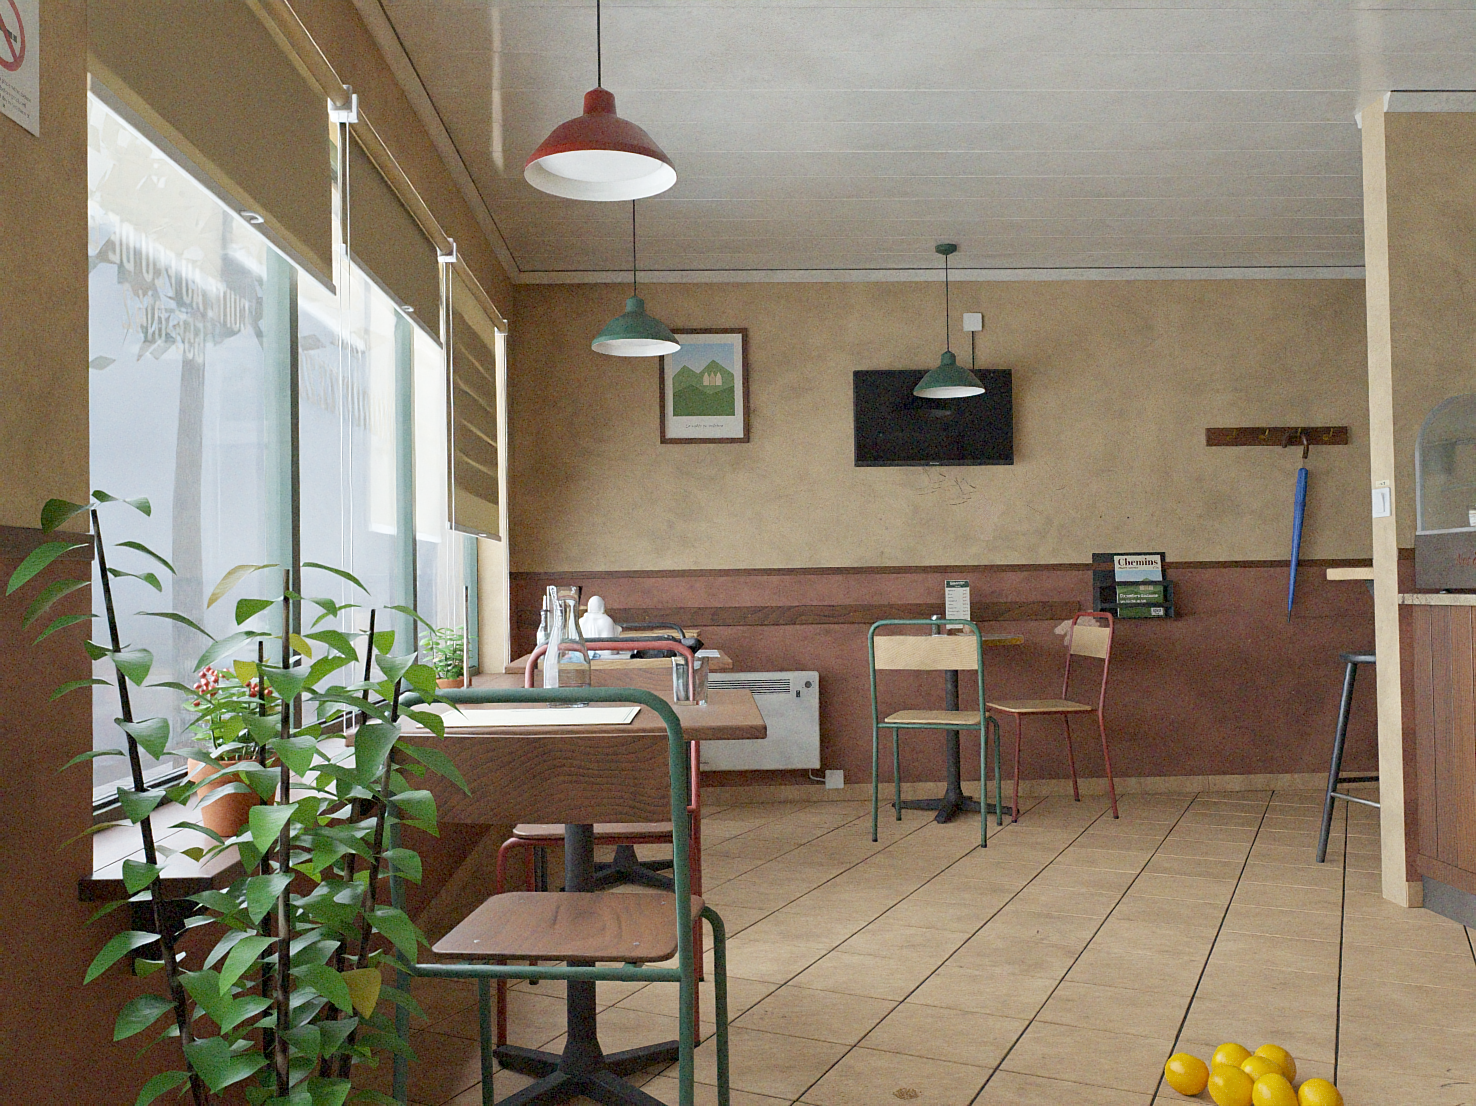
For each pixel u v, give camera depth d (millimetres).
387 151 3120
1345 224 4990
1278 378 5674
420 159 3595
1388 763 3688
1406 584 3627
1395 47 3325
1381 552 3707
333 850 1239
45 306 1458
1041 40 3245
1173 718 5616
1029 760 5583
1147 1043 2586
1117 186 4460
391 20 3070
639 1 2993
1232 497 5652
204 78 2019
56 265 1486
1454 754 3439
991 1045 2589
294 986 2328
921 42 3245
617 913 1969
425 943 1420
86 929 1529
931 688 5571
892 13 3078
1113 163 4213
